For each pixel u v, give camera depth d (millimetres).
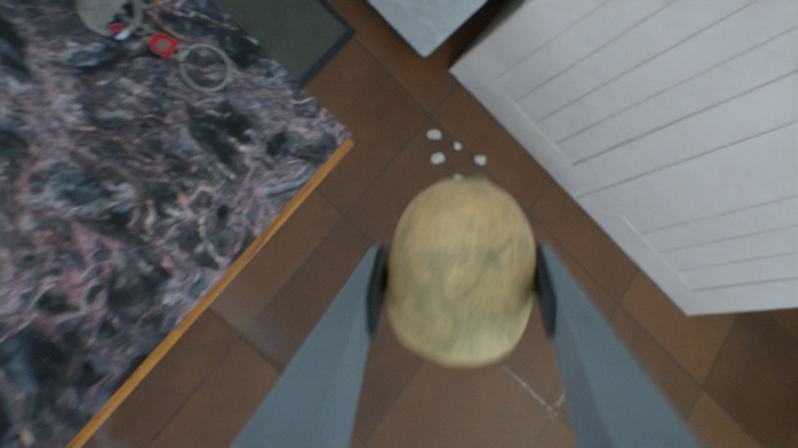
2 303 361
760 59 1100
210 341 1277
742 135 1228
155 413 1217
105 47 405
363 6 1537
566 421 1558
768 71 1107
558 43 1336
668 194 1462
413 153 1522
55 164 383
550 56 1374
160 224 400
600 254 1683
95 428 369
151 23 419
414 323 164
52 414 361
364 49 1520
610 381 116
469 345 161
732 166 1296
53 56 393
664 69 1229
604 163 1512
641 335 1689
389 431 1385
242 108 433
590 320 138
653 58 1226
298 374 123
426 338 164
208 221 412
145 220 397
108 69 404
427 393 1433
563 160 1591
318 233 1399
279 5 1446
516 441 1498
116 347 379
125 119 403
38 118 384
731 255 1491
